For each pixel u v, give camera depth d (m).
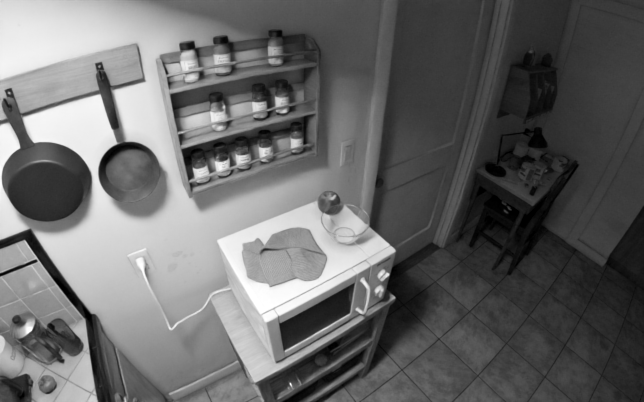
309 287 0.891
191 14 0.693
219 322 1.375
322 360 1.255
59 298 0.816
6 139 0.550
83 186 0.683
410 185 1.924
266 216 1.216
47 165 0.585
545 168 2.059
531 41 1.795
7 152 0.563
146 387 1.175
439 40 1.411
